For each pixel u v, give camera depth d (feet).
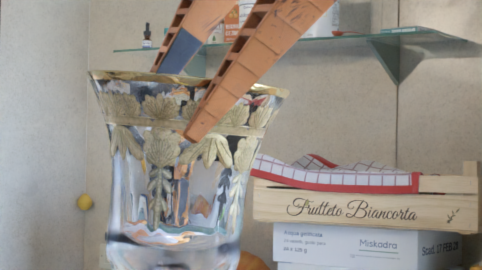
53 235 10.336
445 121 8.322
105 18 10.637
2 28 9.747
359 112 8.801
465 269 8.174
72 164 10.569
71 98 10.554
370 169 8.009
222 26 9.409
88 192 10.695
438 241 7.758
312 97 9.090
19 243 9.940
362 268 7.662
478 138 8.148
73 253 10.584
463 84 8.240
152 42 10.239
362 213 7.522
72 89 10.567
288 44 1.133
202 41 1.467
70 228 10.546
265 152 9.372
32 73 10.083
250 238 9.439
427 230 7.570
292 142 9.200
